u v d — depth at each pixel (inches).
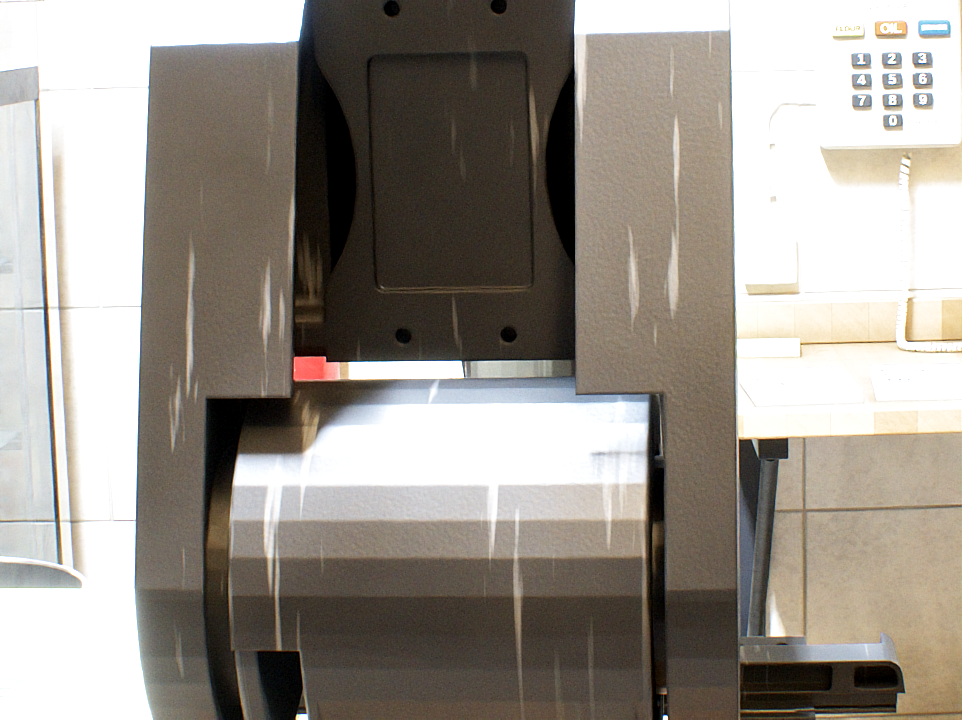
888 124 106.81
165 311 13.90
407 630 13.40
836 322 109.93
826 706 25.64
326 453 13.75
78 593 35.81
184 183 14.03
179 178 14.04
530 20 14.48
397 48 14.58
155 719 13.90
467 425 13.84
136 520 13.68
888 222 110.03
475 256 14.77
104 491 112.44
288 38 14.15
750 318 110.03
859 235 110.13
